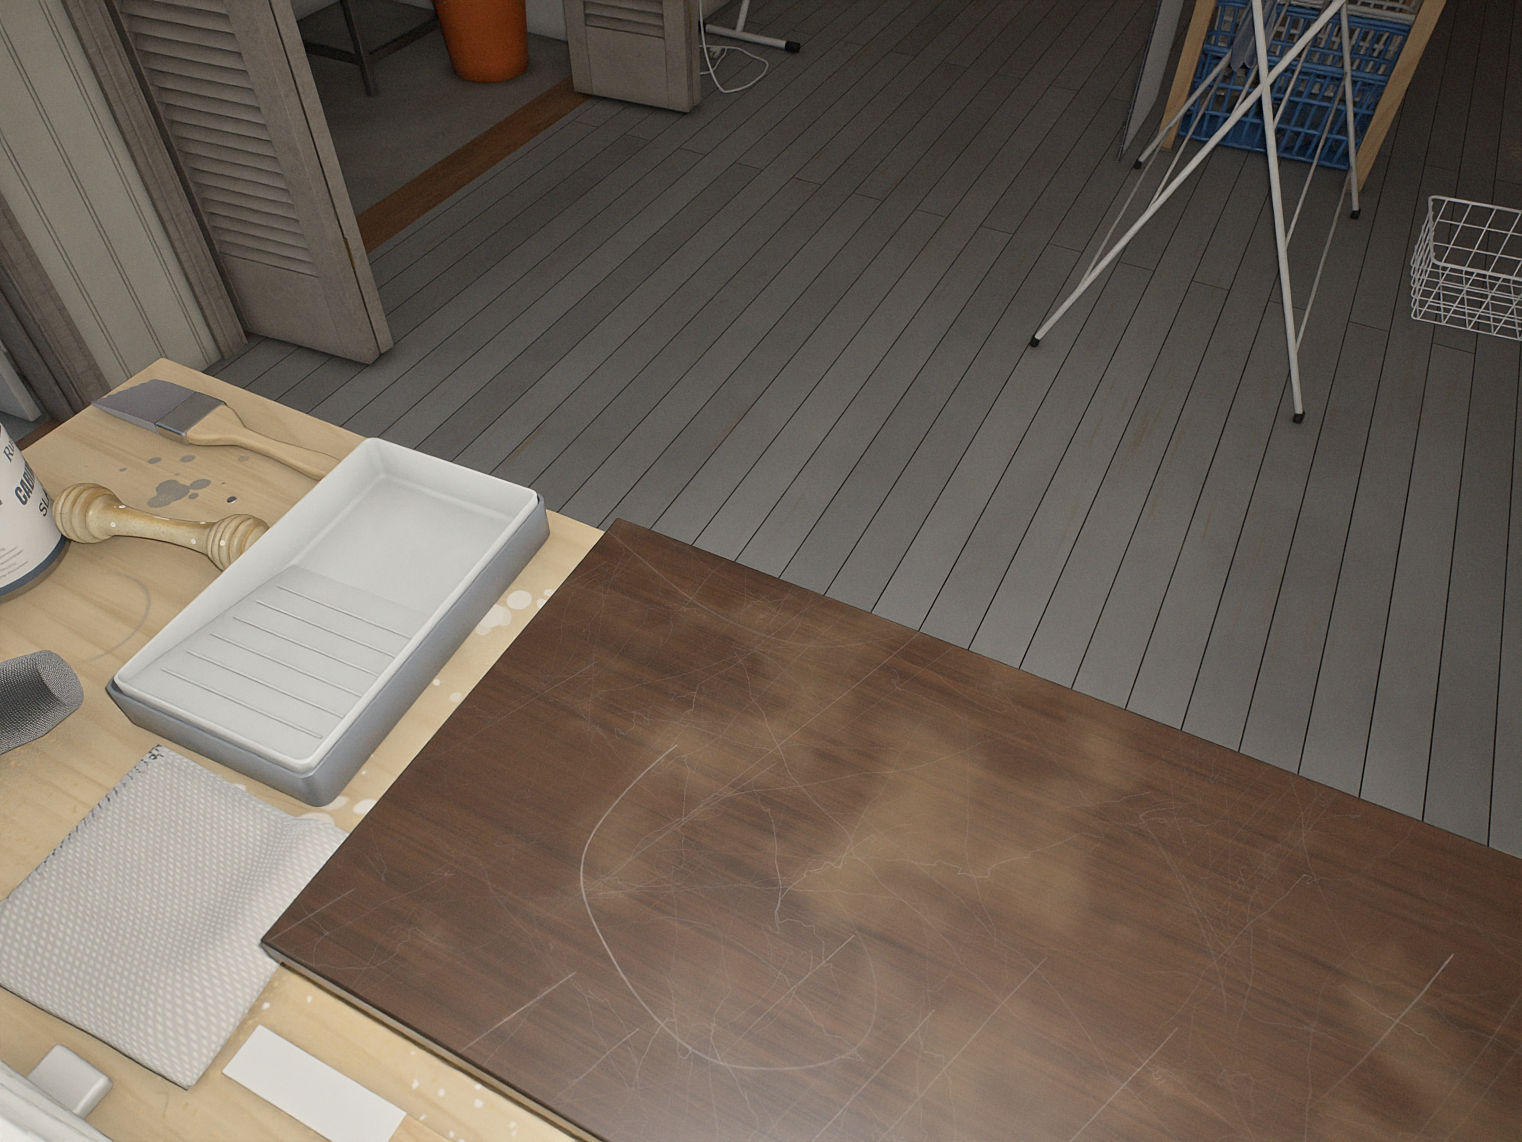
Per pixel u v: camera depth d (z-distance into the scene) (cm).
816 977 52.9
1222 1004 52.2
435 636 71.6
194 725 66.9
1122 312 235.7
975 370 221.3
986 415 211.5
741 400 214.2
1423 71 321.6
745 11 330.6
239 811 66.2
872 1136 48.1
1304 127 276.2
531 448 204.0
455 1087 55.9
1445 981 53.0
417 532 82.1
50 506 79.7
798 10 350.2
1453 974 53.3
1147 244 254.7
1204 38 265.4
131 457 88.6
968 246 253.6
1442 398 216.1
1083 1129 48.4
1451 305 238.4
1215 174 277.9
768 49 329.2
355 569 79.5
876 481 198.5
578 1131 48.9
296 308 215.3
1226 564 184.9
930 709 63.8
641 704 63.9
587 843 57.8
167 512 84.3
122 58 182.1
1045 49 330.6
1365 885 56.4
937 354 224.9
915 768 61.1
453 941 54.1
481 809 59.1
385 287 240.3
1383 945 54.2
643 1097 49.2
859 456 203.1
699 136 290.3
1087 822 58.8
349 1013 58.4
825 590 180.3
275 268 209.3
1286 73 299.4
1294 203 268.2
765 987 52.6
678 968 53.2
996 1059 50.4
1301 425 210.1
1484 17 350.1
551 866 56.8
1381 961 53.7
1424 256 233.3
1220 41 328.1
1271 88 303.4
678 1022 51.4
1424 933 54.7
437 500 84.5
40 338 187.5
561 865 56.9
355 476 83.5
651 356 223.8
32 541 77.4
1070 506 194.3
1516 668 170.1
